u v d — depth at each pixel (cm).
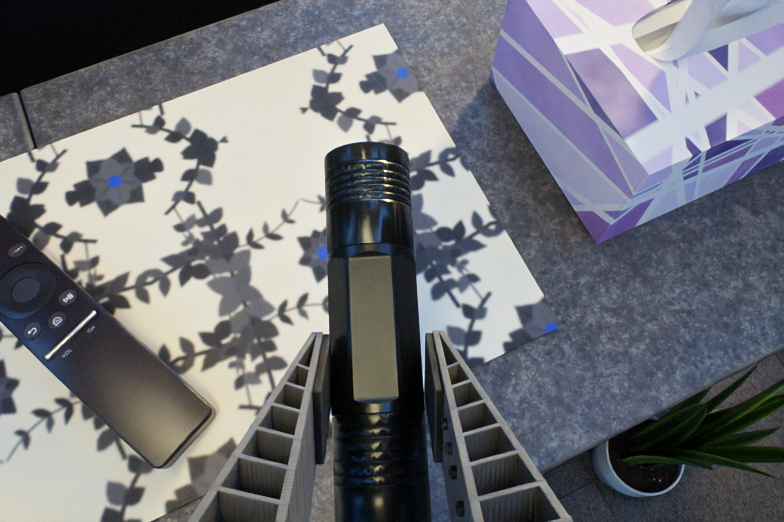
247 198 35.7
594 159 31.9
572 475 133.1
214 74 39.1
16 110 38.0
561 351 33.0
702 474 133.5
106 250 34.4
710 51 30.9
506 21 34.5
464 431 14.0
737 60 30.7
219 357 32.4
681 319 33.7
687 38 30.4
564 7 31.7
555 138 34.7
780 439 136.3
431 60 39.7
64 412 31.3
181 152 36.8
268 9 41.0
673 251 35.1
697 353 33.0
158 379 29.8
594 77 30.2
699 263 34.9
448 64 39.6
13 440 30.7
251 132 37.3
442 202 35.8
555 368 32.6
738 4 31.1
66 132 37.4
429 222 35.3
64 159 36.5
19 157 36.5
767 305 34.0
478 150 37.4
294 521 11.5
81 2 41.5
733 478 133.3
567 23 31.4
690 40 30.2
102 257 34.3
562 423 31.6
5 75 44.2
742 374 141.4
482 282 34.1
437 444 15.3
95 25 43.4
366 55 39.5
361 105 38.1
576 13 31.6
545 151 36.4
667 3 32.0
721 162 31.8
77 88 38.6
